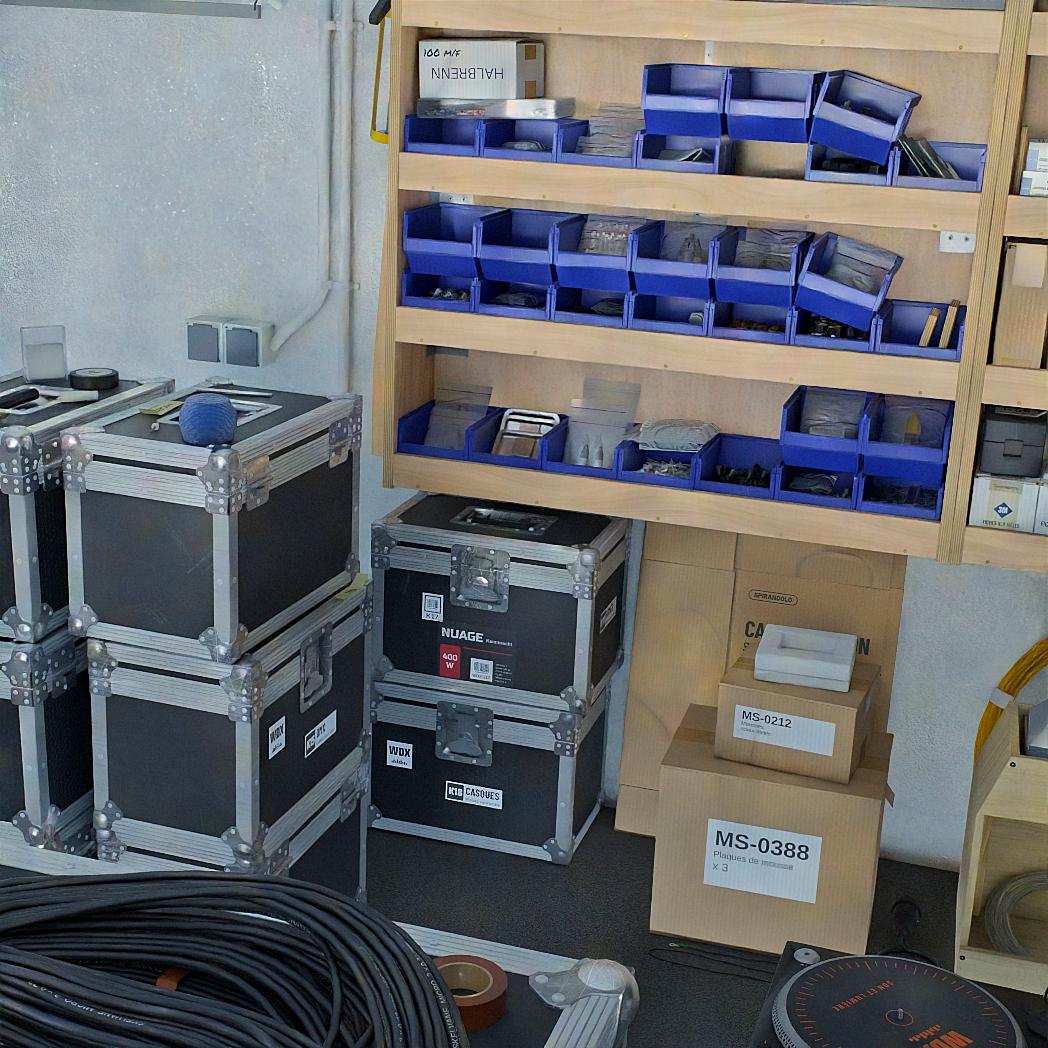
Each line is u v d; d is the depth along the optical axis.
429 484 2.764
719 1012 2.426
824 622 2.781
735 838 2.535
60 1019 0.936
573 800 2.795
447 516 2.807
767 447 2.743
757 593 2.809
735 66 2.607
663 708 2.883
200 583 2.120
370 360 2.951
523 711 2.756
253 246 2.961
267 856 2.276
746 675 2.561
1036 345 2.427
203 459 2.068
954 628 2.755
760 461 2.753
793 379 2.529
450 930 2.607
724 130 2.520
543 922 2.641
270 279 2.968
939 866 2.875
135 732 2.223
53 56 2.983
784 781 2.498
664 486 2.651
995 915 2.534
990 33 2.316
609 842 2.903
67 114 3.005
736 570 2.820
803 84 2.573
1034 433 2.474
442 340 2.688
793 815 2.499
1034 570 2.494
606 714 2.958
